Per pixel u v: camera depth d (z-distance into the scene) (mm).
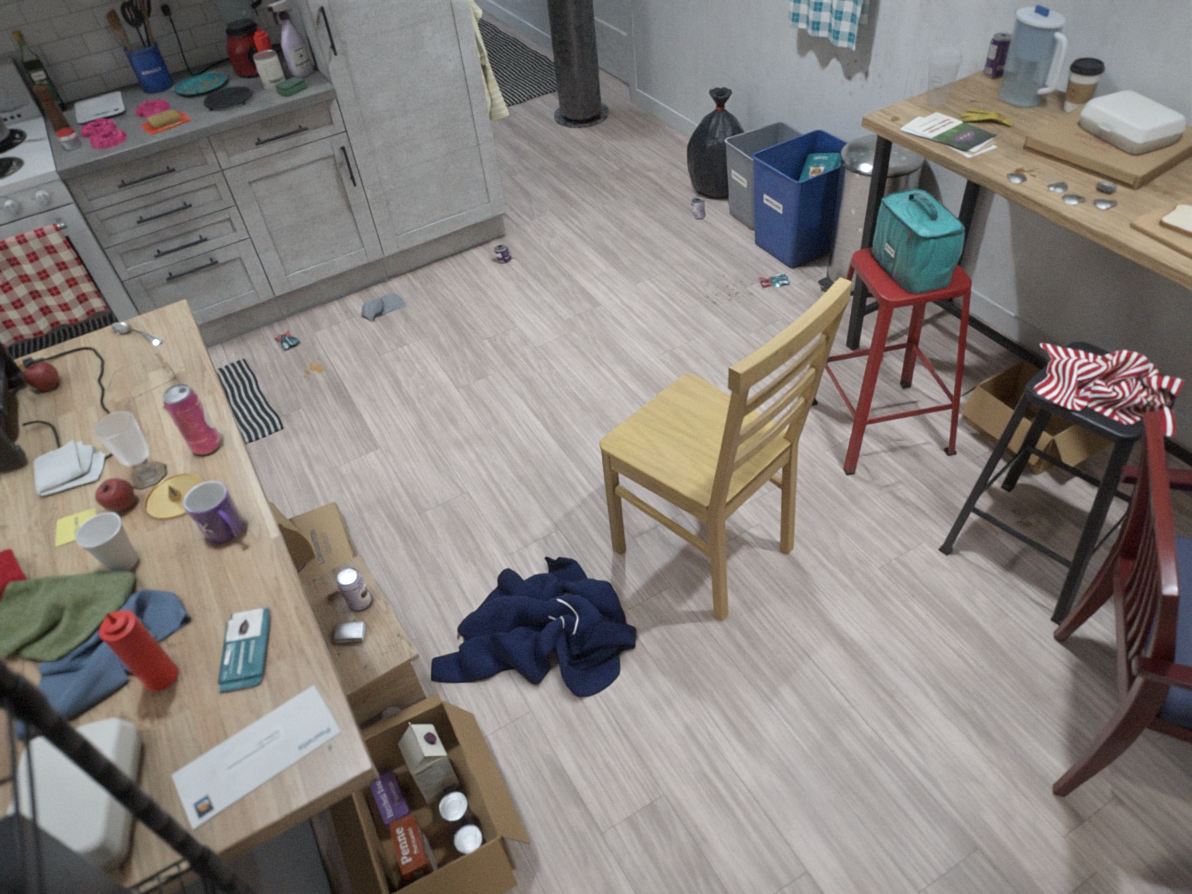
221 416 1919
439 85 3442
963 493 2732
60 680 1460
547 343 3468
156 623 1528
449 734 2265
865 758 2163
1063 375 2089
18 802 722
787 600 2511
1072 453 2657
